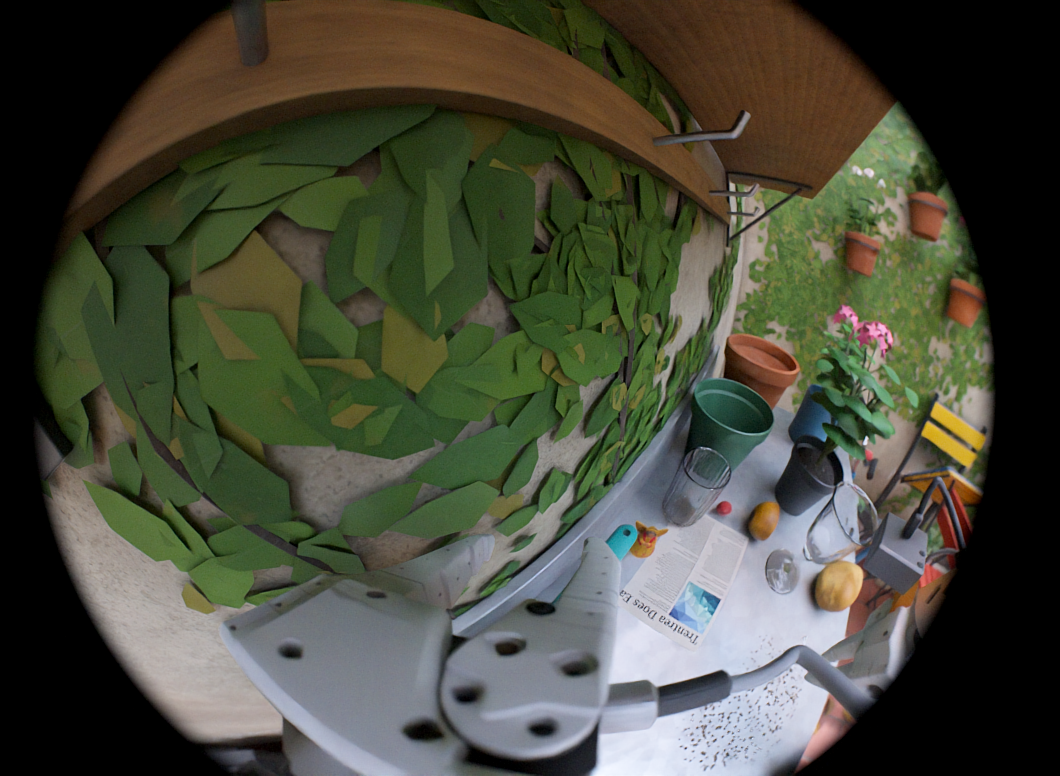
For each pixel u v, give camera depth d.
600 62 0.050
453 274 0.065
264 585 0.051
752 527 0.208
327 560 0.065
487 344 0.082
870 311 0.283
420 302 0.062
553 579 0.233
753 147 0.124
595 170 0.079
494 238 0.068
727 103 0.072
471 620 0.151
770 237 0.570
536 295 0.083
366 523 0.075
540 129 0.057
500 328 0.088
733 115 0.085
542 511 0.158
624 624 0.183
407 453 0.076
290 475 0.056
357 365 0.056
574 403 0.132
